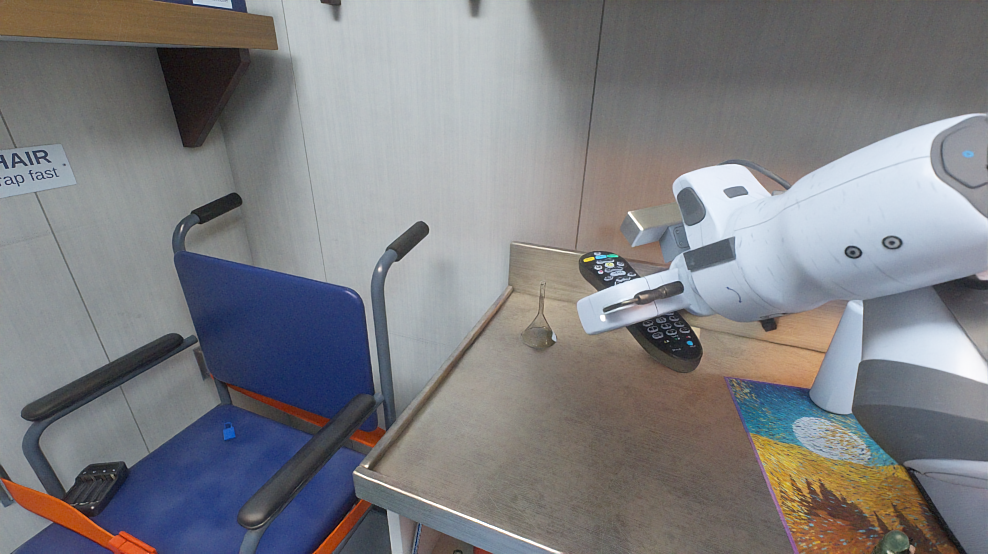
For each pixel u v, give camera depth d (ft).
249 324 2.744
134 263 2.935
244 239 3.692
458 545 2.261
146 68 2.794
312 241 3.441
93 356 2.810
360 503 2.450
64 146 2.486
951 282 0.829
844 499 1.484
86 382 2.493
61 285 2.589
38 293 2.497
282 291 2.503
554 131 2.411
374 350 3.674
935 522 1.413
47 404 2.334
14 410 2.492
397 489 1.448
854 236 0.786
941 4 1.680
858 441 1.720
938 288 0.838
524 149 2.514
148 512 2.467
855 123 1.916
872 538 1.361
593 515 1.417
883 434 0.874
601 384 2.008
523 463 1.599
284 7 2.728
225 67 2.673
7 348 2.416
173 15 2.078
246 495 2.575
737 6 1.909
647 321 1.505
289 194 3.335
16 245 2.374
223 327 2.867
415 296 3.267
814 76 1.905
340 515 2.525
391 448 1.651
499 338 2.335
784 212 0.915
